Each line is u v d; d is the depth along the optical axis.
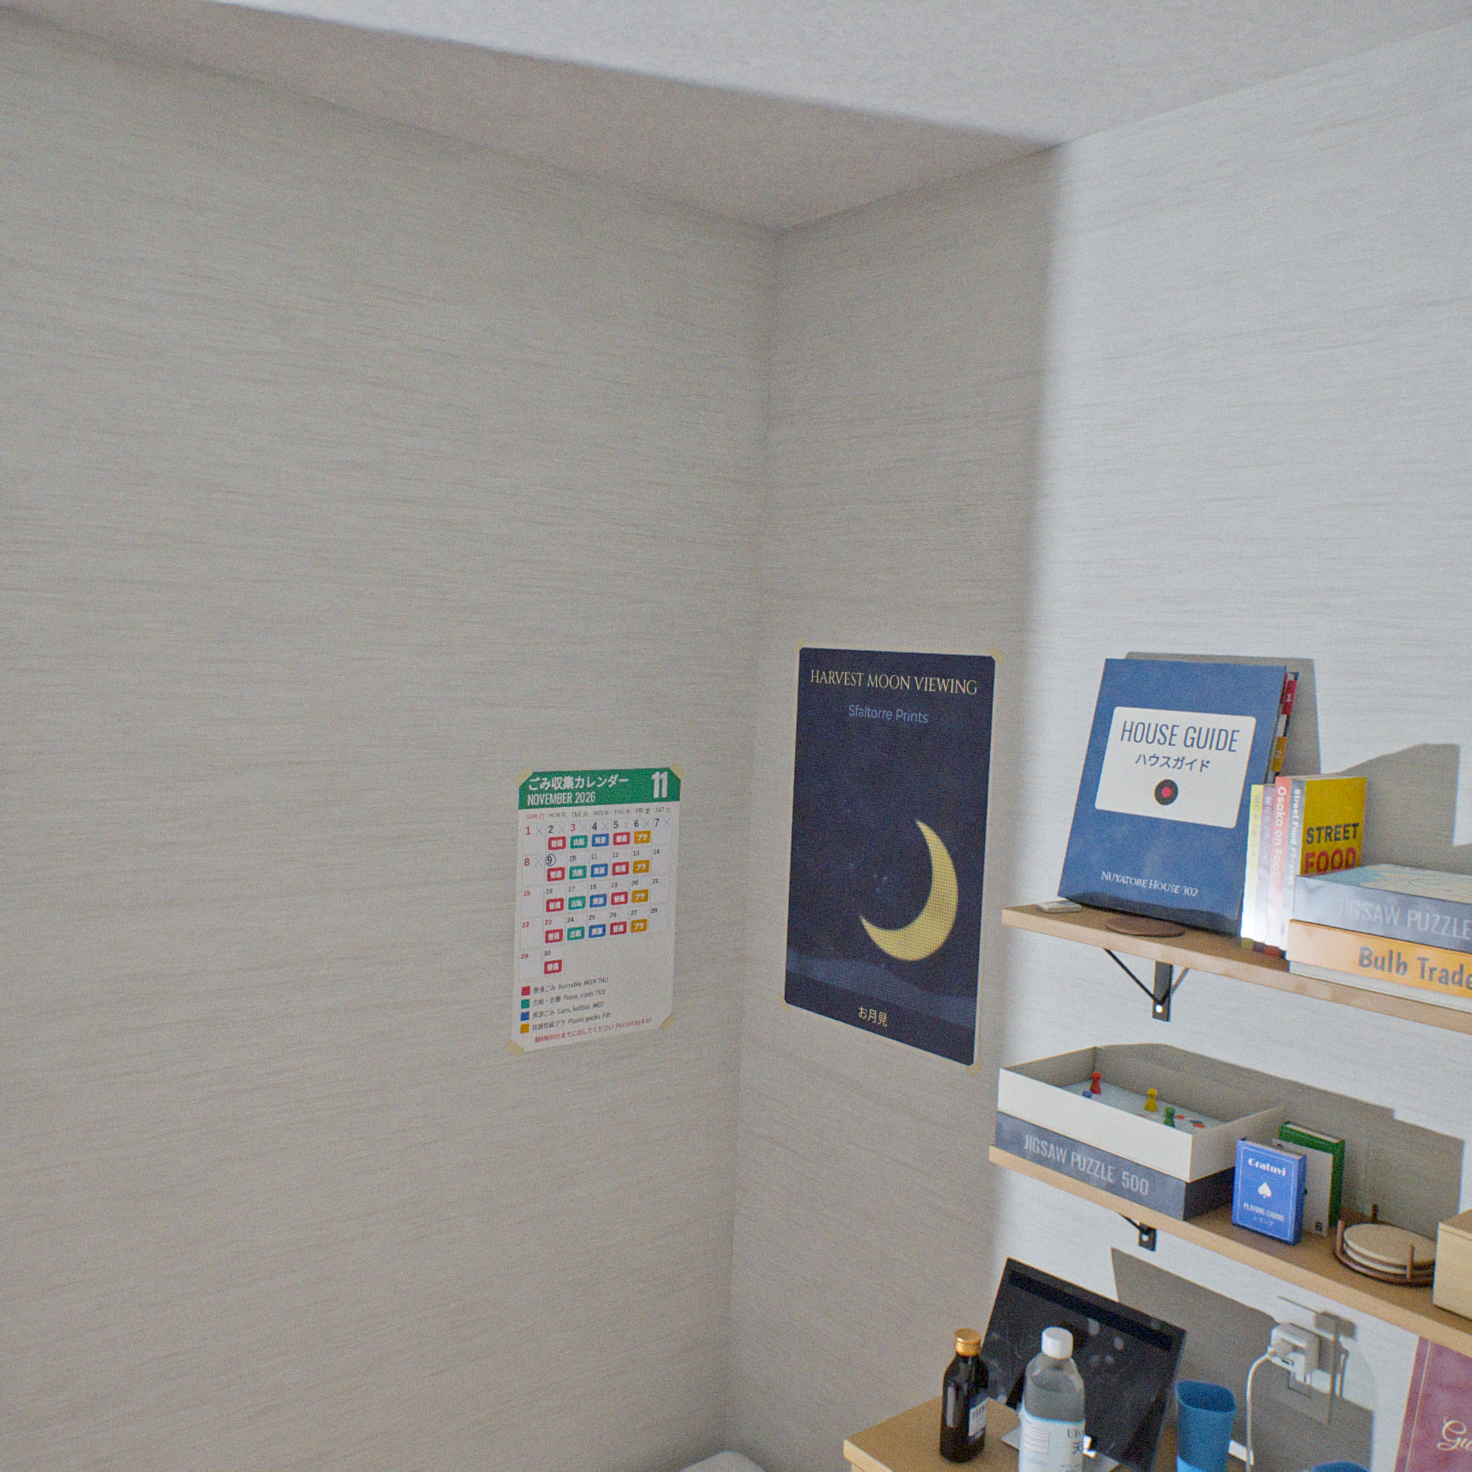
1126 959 1.776
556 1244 2.163
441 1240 2.035
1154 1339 1.608
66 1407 1.723
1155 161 1.731
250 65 1.691
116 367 1.663
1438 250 1.470
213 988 1.795
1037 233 1.871
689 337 2.186
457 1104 2.033
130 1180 1.749
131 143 1.655
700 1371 2.371
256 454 1.775
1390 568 1.512
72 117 1.613
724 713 2.290
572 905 2.131
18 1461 1.693
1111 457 1.785
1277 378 1.610
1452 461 1.461
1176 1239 1.726
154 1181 1.767
